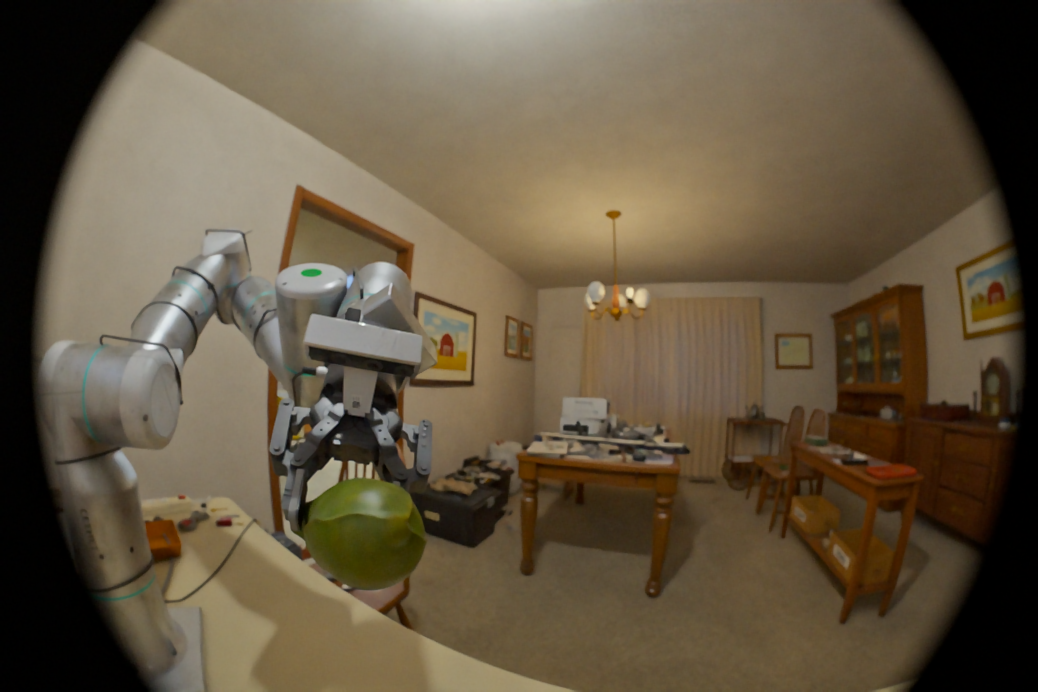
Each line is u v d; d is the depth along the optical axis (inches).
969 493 32.55
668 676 36.89
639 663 41.03
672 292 167.23
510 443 141.51
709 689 32.05
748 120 50.22
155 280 32.37
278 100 45.21
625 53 41.51
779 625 41.64
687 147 63.29
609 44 40.16
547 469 71.94
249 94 40.98
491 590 64.73
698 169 70.63
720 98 46.79
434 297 104.88
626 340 171.14
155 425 9.04
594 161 73.63
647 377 165.33
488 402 141.41
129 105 20.52
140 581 7.20
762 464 100.09
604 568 74.70
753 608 49.09
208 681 7.56
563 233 117.33
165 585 12.10
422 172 79.11
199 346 40.87
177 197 33.93
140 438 8.21
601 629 51.28
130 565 6.91
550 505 120.88
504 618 54.94
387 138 64.00
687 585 62.95
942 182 38.67
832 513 59.30
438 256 108.38
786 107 43.37
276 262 55.47
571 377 184.79
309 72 40.91
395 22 35.07
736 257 122.35
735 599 53.85
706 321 156.19
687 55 39.27
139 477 28.21
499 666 41.65
